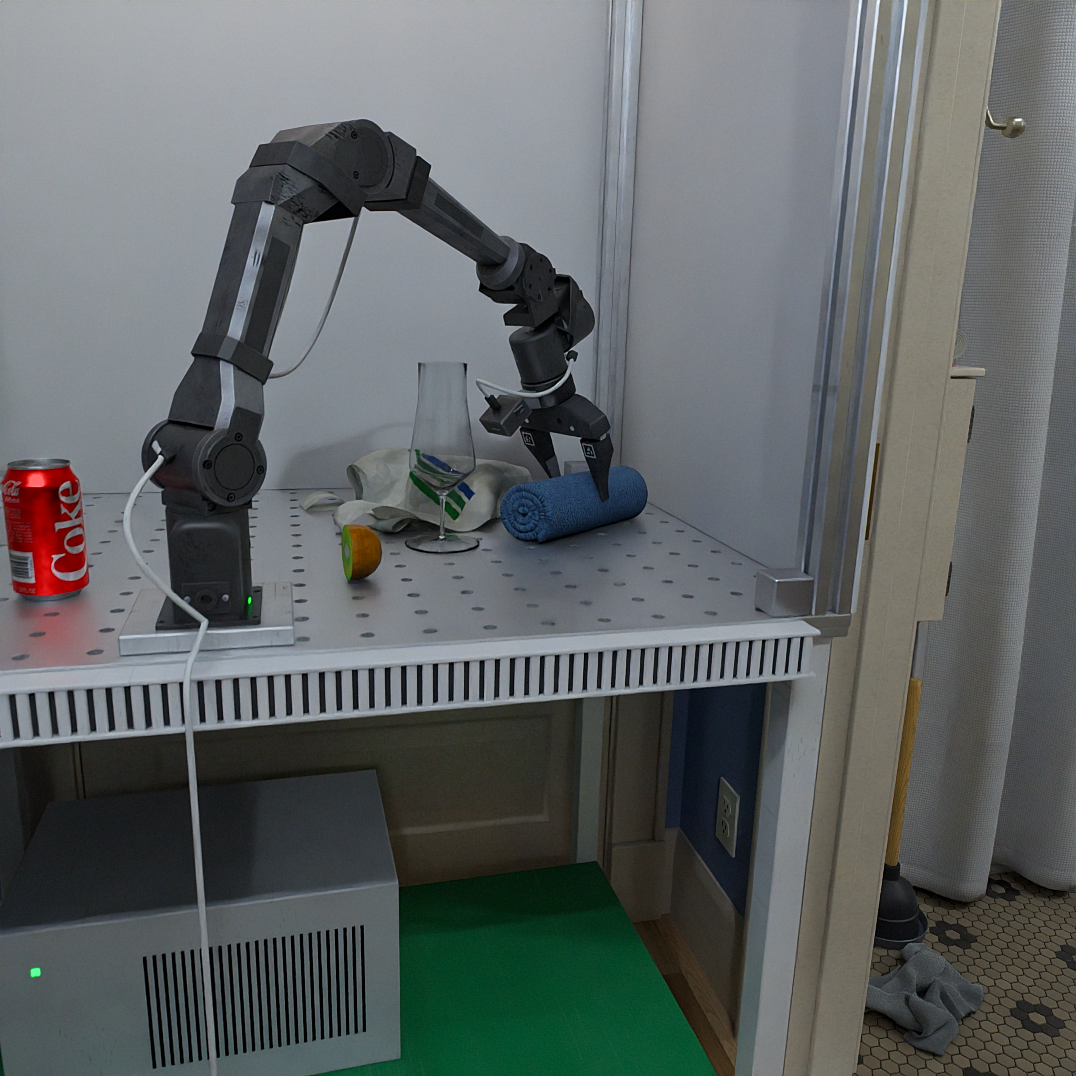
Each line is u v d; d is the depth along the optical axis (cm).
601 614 83.1
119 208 119.9
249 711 69.5
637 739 170.0
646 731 170.0
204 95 119.3
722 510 109.8
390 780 162.7
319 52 121.6
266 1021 109.3
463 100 127.6
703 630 80.6
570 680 76.4
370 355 132.7
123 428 126.5
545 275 100.6
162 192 120.8
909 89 74.3
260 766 156.5
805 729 88.5
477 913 143.8
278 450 132.6
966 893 183.3
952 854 182.5
